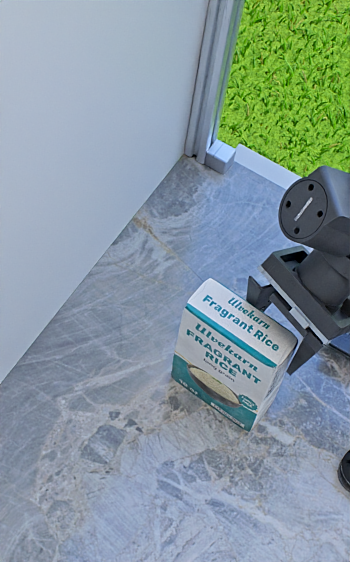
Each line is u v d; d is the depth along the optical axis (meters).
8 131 0.851
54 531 1.105
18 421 1.162
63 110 0.931
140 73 1.059
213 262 1.287
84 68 0.923
